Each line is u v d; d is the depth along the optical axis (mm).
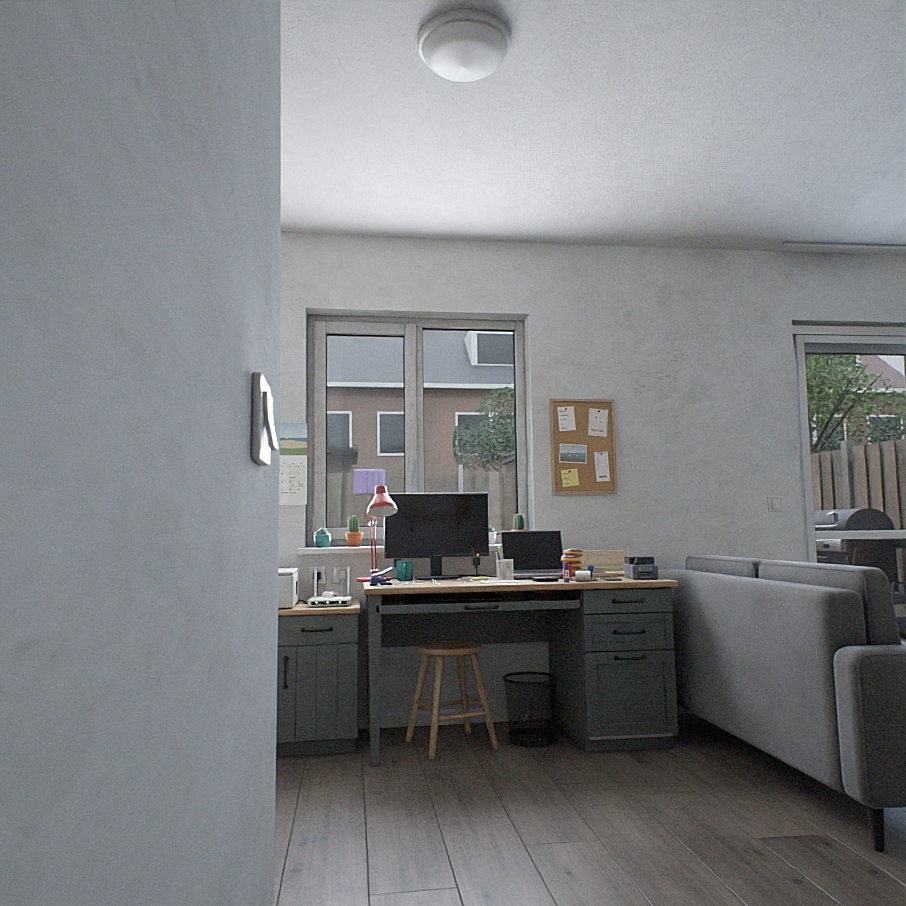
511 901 2033
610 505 4085
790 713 2671
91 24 289
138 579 345
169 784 408
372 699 3214
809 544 4279
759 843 2389
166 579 397
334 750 3373
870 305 4419
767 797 2784
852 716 2346
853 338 4441
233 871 633
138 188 348
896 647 2399
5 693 215
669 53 2537
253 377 733
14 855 223
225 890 594
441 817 2617
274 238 959
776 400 4280
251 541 732
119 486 317
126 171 330
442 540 3760
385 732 3708
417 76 2637
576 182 3454
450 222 3877
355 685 3366
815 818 2589
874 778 2299
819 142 3148
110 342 306
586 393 4127
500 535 3854
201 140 495
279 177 1033
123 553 323
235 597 632
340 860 2297
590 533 4054
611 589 3380
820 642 2503
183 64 445
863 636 2471
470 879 2160
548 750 3374
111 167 309
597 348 4161
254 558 755
